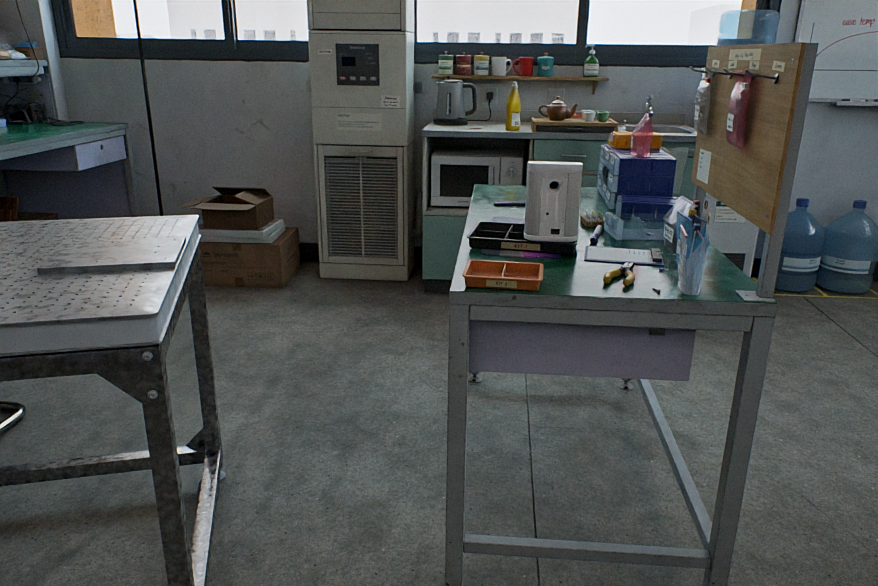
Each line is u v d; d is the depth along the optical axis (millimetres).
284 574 1688
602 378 2737
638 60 3709
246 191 3768
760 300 1315
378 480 2064
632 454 2216
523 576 1691
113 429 2324
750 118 1395
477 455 2199
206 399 1947
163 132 4046
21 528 1840
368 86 3546
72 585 1647
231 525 1860
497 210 2065
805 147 3783
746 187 1402
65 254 1409
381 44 3475
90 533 1824
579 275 1462
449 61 3699
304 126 3968
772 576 1704
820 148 3778
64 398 2526
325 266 3885
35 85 3863
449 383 1419
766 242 1307
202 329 1880
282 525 1862
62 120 3902
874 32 3560
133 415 2414
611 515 1920
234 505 1942
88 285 1265
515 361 1437
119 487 2016
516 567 1721
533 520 1895
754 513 1938
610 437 2313
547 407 2505
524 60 3671
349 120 3610
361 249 3835
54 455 2171
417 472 2105
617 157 2152
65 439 2261
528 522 1887
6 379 1120
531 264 1450
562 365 1431
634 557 1526
